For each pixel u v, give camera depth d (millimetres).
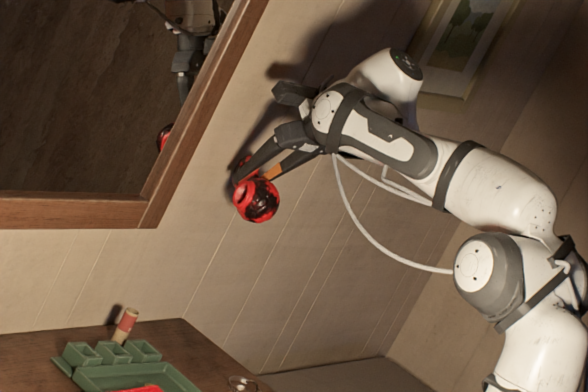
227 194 2603
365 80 2260
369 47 2700
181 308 2698
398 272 3351
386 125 2105
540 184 1977
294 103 2383
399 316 3496
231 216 2655
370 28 2665
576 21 3319
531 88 3355
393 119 2209
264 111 2546
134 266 2501
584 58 3307
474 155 2042
